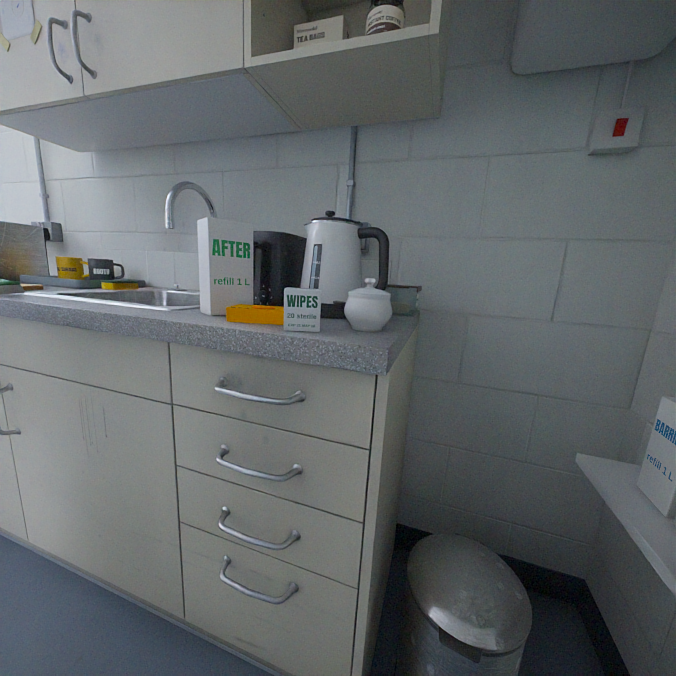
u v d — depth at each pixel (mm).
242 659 790
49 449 795
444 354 977
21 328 743
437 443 1035
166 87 773
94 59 804
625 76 730
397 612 923
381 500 559
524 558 1009
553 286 851
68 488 799
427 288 958
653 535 480
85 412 720
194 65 717
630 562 770
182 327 528
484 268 898
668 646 632
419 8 790
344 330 538
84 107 898
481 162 854
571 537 950
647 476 575
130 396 660
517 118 811
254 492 594
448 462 1034
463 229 897
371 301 518
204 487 636
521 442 949
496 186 853
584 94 759
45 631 825
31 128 1065
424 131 886
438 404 1011
